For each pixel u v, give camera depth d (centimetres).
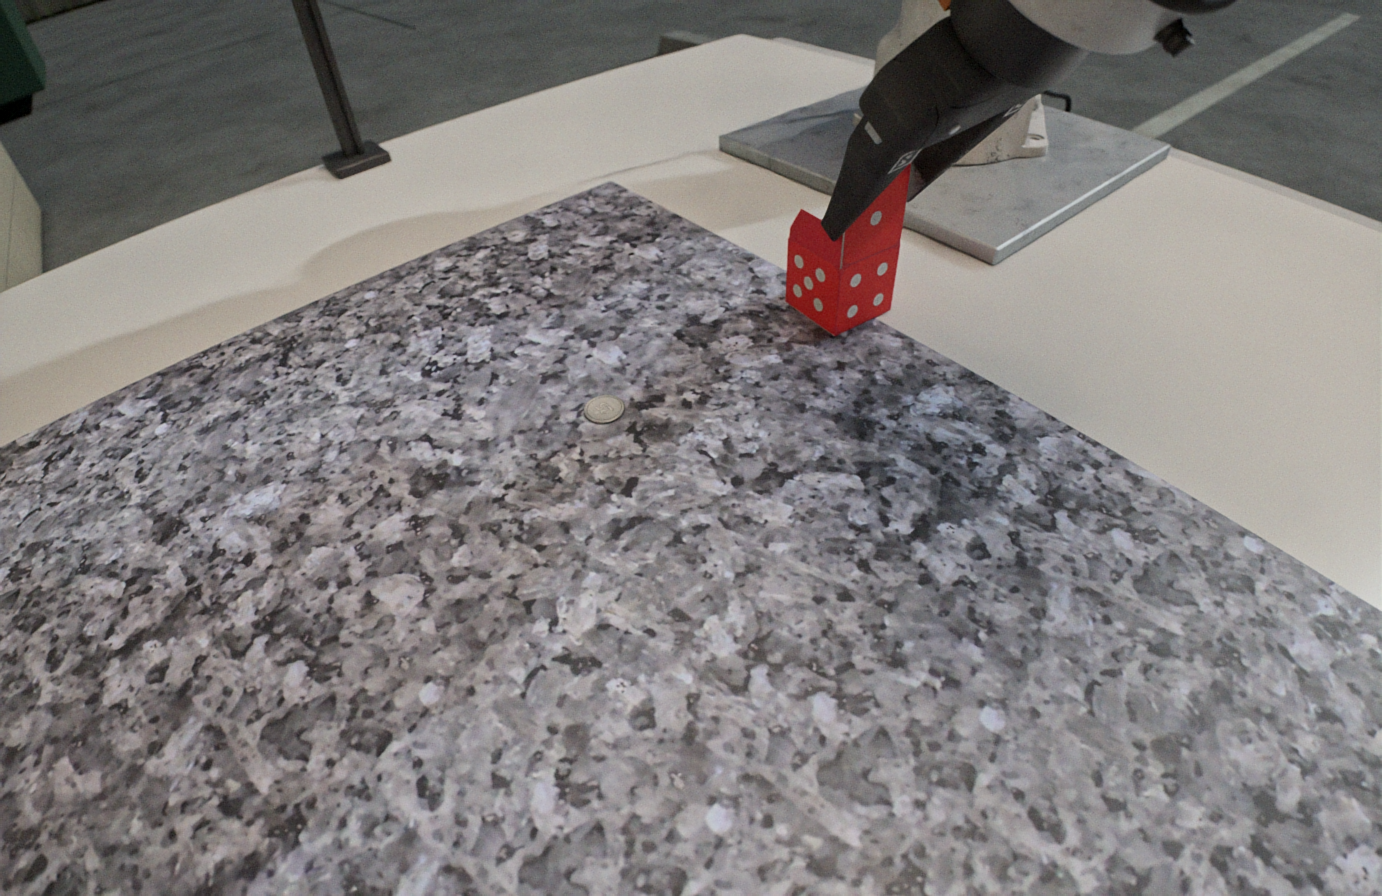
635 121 77.3
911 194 42.3
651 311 49.5
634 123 76.9
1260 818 23.5
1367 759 24.4
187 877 24.3
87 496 39.7
